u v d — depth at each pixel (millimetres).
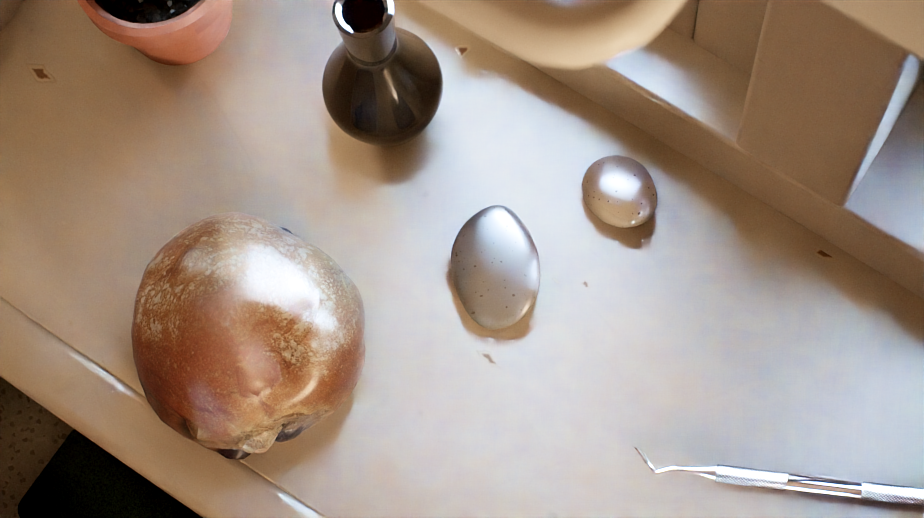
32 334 807
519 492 775
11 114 837
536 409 784
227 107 831
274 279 745
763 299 792
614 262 800
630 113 807
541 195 811
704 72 776
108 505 1049
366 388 791
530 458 778
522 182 813
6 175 829
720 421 778
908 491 756
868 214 755
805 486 760
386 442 784
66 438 1062
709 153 791
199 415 749
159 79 837
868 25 210
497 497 775
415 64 831
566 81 819
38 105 837
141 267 812
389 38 836
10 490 1089
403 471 780
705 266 797
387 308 800
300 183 819
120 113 834
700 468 767
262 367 743
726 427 777
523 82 826
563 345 791
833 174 727
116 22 774
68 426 1098
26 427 1099
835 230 780
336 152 822
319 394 755
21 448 1096
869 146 684
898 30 206
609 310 794
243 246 753
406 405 788
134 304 808
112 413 794
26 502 1052
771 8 629
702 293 794
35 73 842
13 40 848
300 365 748
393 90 828
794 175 754
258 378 742
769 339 786
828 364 782
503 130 820
